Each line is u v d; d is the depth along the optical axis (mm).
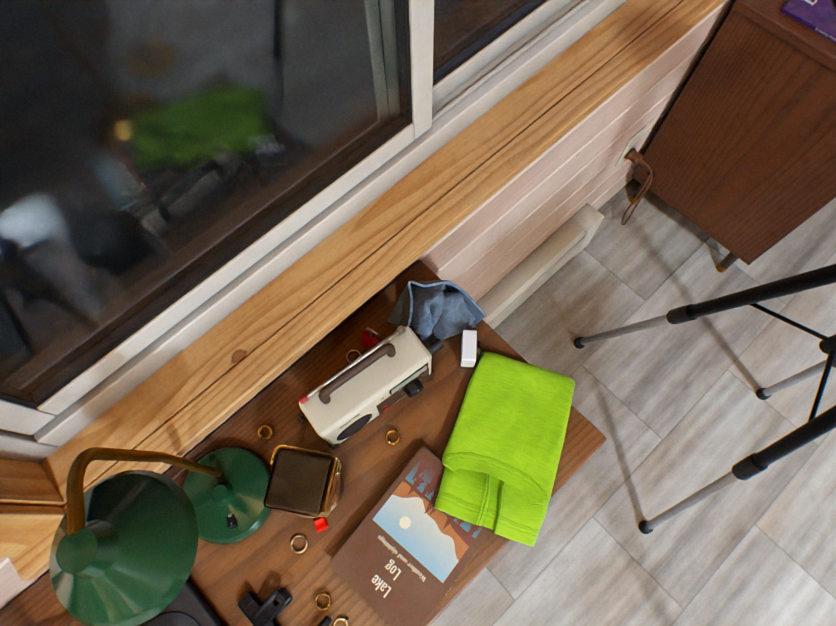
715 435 1513
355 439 812
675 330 1628
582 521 1444
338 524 769
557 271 1712
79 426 682
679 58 1177
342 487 778
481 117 851
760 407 1537
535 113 850
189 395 703
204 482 774
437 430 813
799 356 1586
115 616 435
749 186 1359
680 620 1353
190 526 468
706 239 1735
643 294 1674
